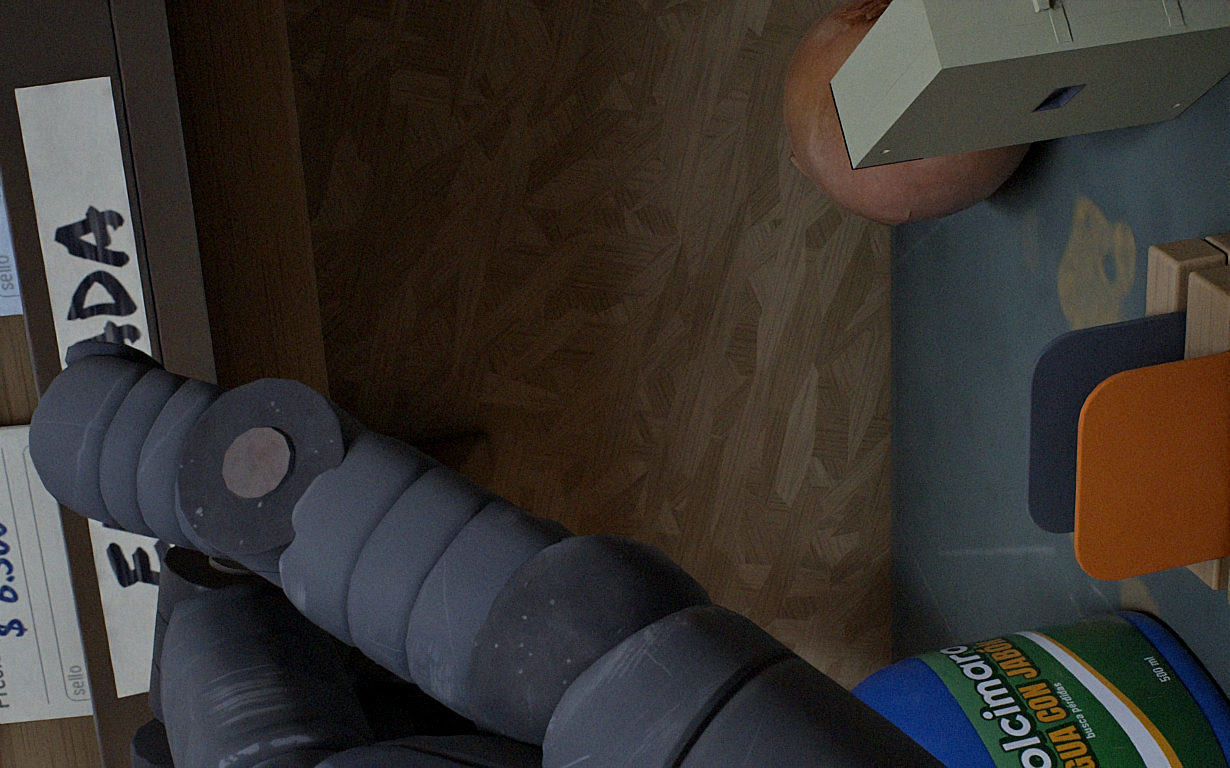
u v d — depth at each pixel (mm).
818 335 816
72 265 525
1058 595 722
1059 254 680
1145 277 631
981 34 518
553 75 747
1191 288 554
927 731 614
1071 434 565
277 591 218
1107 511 545
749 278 798
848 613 868
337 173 737
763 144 780
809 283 807
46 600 582
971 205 662
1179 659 636
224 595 217
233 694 197
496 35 735
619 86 755
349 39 721
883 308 820
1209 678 632
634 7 746
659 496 822
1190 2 532
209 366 546
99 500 211
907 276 796
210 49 559
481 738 185
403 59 729
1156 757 609
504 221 761
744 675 177
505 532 192
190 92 562
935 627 828
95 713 573
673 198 777
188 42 557
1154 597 659
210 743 191
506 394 787
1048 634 649
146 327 537
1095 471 539
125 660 569
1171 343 564
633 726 174
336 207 741
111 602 561
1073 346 555
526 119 750
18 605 582
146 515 209
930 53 518
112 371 213
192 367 545
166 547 560
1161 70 554
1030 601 743
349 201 742
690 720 173
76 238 523
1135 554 552
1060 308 685
